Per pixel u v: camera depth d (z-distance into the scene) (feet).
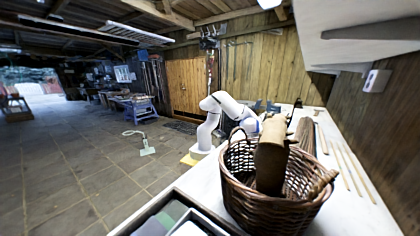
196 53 8.277
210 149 2.509
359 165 1.870
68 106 17.644
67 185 4.574
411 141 1.186
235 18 6.371
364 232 1.067
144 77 12.149
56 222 3.396
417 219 0.980
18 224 3.355
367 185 1.526
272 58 6.001
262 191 0.979
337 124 3.389
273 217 0.866
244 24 6.222
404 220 1.074
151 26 8.701
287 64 5.746
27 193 4.267
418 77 1.280
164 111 12.359
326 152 2.098
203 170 1.797
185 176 1.691
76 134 8.748
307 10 0.494
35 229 3.243
